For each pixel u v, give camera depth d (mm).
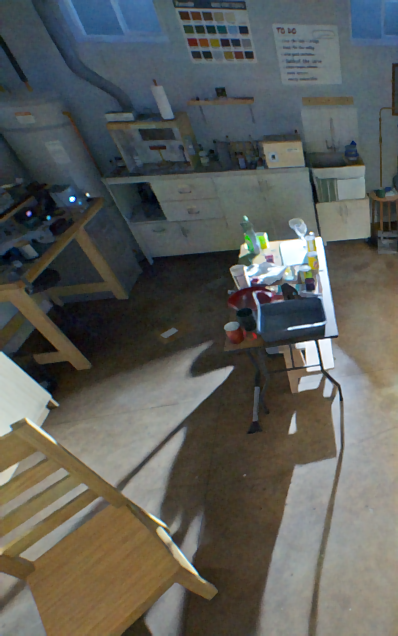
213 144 3630
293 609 1612
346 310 3259
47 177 3062
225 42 3140
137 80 3179
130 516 1465
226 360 2761
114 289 3237
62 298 3221
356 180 3691
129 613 1229
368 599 1644
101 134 3381
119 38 3058
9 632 1534
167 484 2027
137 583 1294
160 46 3064
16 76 2985
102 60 3040
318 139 3839
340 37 3303
